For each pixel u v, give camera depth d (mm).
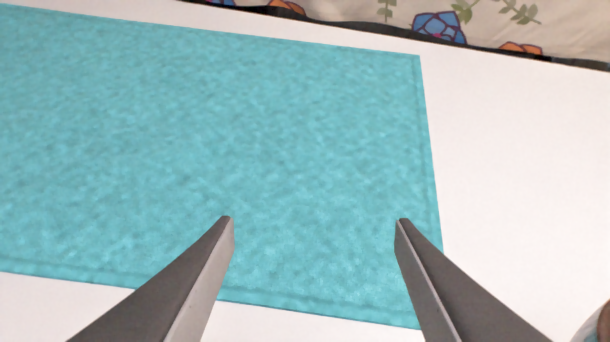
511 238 418
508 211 440
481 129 521
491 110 546
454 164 479
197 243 137
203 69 554
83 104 495
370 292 367
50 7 633
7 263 361
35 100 494
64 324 335
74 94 506
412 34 2343
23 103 490
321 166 458
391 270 382
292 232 401
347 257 388
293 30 637
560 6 589
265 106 515
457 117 532
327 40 626
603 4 582
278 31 633
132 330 92
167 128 479
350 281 372
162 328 94
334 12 652
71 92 508
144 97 511
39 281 357
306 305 355
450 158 485
